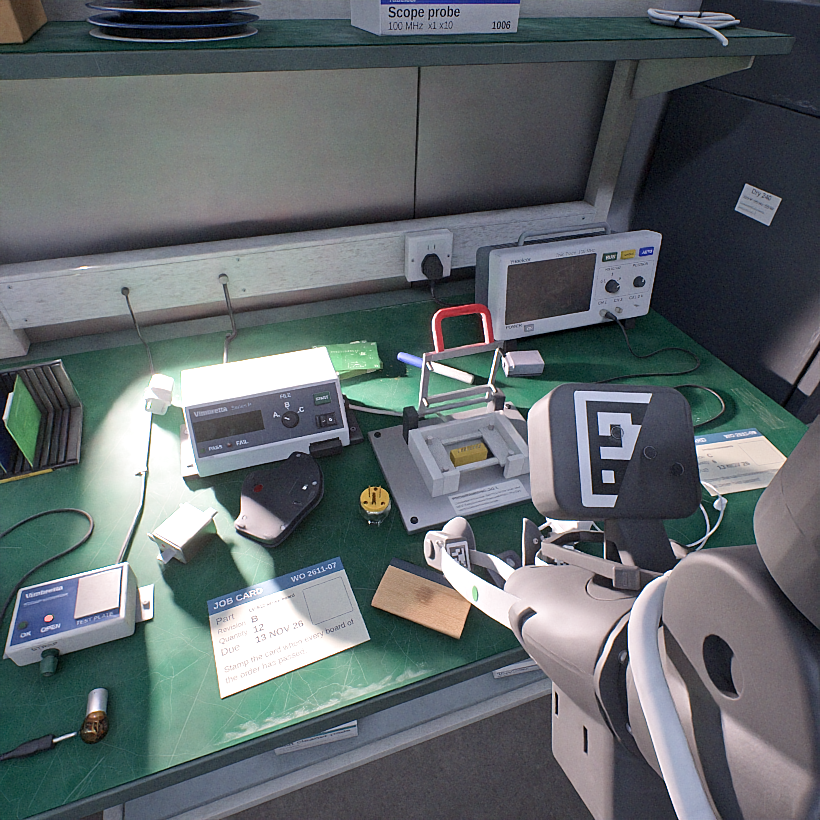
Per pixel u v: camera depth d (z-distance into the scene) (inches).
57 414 30.56
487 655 21.11
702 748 4.35
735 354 39.49
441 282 45.77
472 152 39.50
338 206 38.78
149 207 34.79
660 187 43.11
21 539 24.69
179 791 36.69
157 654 20.86
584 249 34.93
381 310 40.91
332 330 38.64
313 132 35.17
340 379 34.24
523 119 39.20
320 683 20.17
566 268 35.15
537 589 7.97
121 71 19.95
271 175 35.99
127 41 21.06
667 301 44.75
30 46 19.57
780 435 31.21
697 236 40.65
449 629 21.41
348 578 23.54
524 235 35.64
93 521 25.46
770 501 3.64
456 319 40.16
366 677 20.38
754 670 3.93
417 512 25.89
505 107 38.22
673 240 42.90
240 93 32.50
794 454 3.53
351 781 43.01
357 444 29.87
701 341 42.21
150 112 31.63
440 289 43.79
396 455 28.75
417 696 20.86
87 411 31.46
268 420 27.37
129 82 30.43
